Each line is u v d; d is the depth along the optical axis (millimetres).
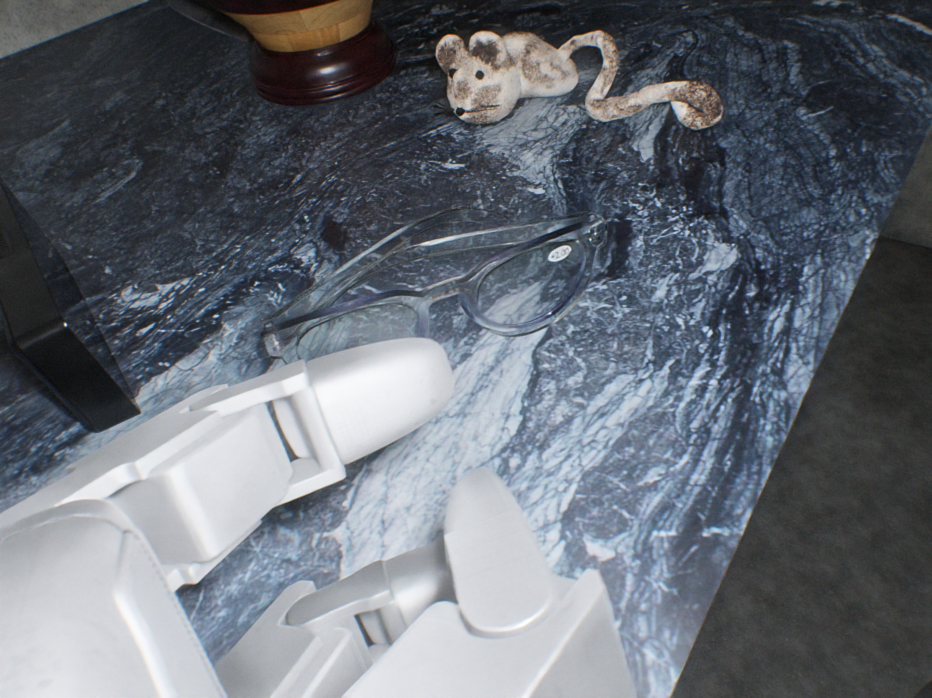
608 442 230
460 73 387
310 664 131
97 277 348
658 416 235
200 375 282
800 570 895
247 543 219
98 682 62
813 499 968
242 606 203
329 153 419
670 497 211
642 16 519
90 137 485
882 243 1357
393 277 315
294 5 416
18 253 261
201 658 94
